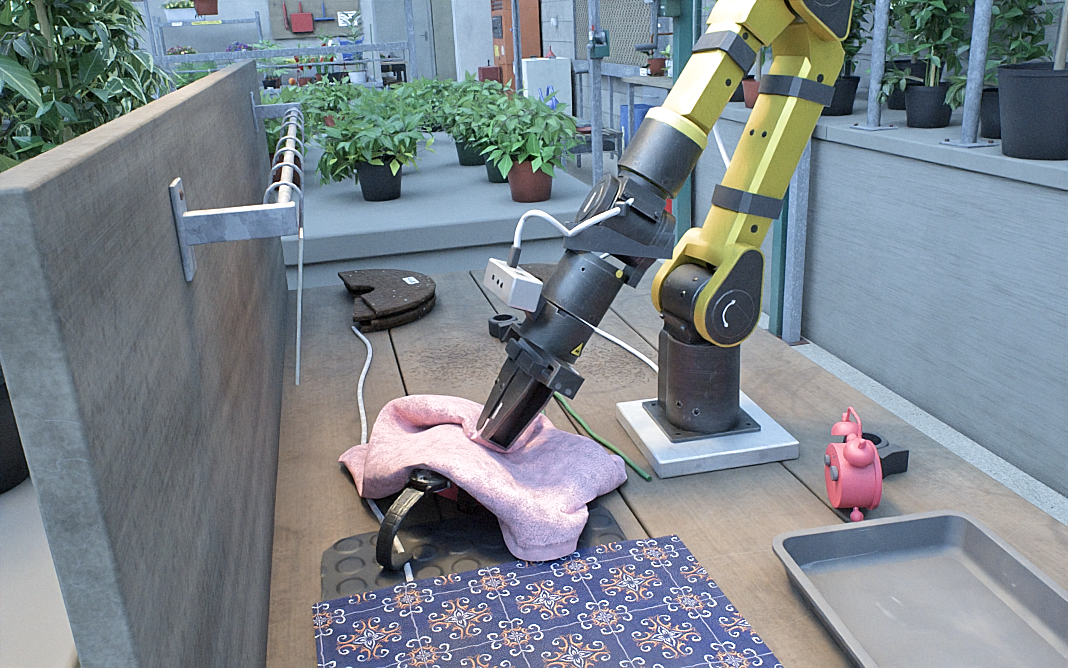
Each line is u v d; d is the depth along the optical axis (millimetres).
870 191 2849
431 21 14738
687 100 736
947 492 749
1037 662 550
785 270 3309
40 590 682
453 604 632
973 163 2364
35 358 248
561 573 661
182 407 409
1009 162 2240
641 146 739
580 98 8426
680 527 719
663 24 6461
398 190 1817
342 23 10225
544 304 751
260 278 926
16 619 649
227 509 506
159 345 376
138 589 293
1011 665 548
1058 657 553
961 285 2488
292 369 1100
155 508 331
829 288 3156
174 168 471
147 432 334
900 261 2742
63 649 614
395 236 1566
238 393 622
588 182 6733
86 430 259
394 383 1040
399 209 1715
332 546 713
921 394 2722
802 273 3234
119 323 312
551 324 745
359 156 1752
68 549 267
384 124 1825
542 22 9856
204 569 413
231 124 820
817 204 3165
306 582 674
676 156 733
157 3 9758
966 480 766
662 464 789
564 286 744
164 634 321
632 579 649
